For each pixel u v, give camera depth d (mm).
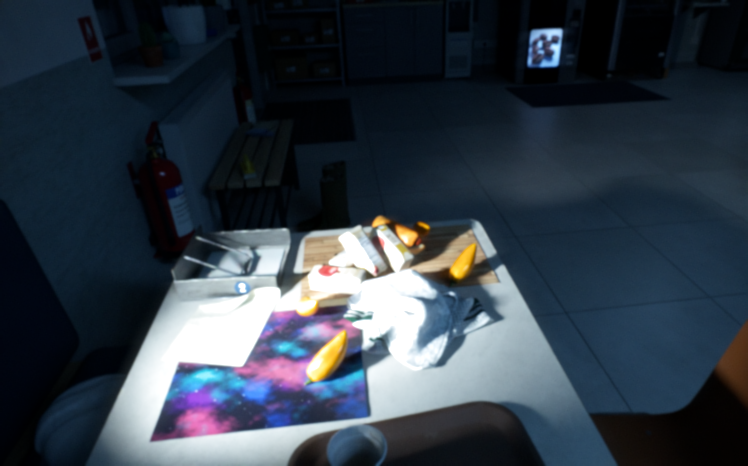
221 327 894
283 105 5152
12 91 1196
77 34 1520
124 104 1813
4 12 1193
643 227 2708
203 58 2947
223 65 3453
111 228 1637
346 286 961
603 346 1896
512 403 734
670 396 1673
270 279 957
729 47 6039
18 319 1052
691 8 5994
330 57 6100
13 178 1173
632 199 3016
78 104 1493
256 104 5064
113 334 1588
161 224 1868
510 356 820
